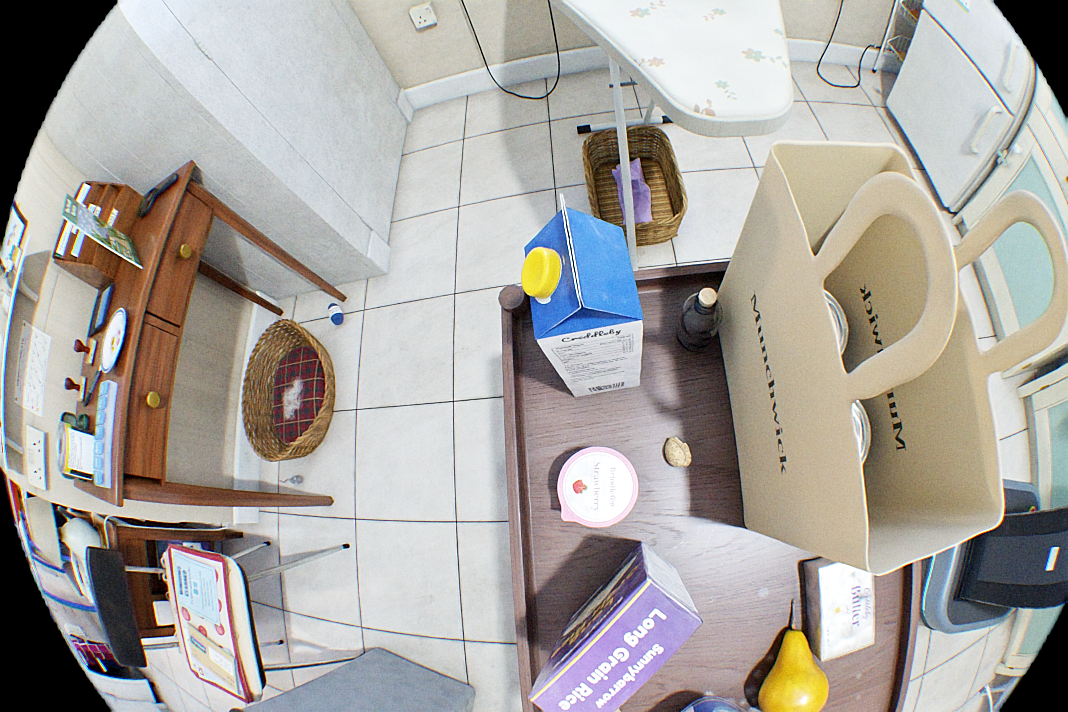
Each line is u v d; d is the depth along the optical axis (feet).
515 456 1.364
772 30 1.124
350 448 4.178
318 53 3.277
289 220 3.484
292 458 3.984
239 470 4.009
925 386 0.723
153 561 3.612
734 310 1.194
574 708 0.699
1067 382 1.933
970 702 1.813
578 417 1.436
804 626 1.093
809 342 0.702
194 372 3.588
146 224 2.268
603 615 0.815
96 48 0.689
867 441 0.915
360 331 4.560
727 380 1.360
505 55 4.880
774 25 1.132
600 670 0.718
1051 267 1.930
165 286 2.263
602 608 0.899
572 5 1.348
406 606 3.607
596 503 1.136
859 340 1.012
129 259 1.960
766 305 0.914
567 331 0.869
